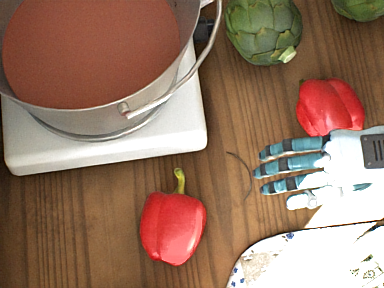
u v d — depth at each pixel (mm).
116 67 1038
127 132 1057
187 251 1008
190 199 1023
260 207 1084
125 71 1036
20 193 1103
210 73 1157
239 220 1078
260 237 1069
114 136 1055
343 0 1119
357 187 859
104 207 1092
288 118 1128
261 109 1134
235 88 1147
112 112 936
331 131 860
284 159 856
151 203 1025
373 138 856
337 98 1060
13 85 1034
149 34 1053
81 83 1032
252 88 1146
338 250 1044
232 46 1171
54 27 1062
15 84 1035
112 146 1057
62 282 1058
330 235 1050
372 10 1117
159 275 1056
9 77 1039
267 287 1030
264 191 879
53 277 1060
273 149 873
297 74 1151
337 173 843
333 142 849
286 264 1040
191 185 1098
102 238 1076
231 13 1101
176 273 1056
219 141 1119
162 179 1103
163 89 992
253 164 1106
